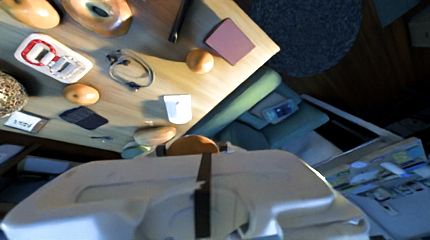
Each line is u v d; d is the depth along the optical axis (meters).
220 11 0.316
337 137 2.139
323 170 0.961
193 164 0.122
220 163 0.124
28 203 0.075
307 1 0.884
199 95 0.463
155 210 0.078
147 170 0.113
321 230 0.076
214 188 0.080
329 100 1.549
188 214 0.079
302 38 1.038
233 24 0.304
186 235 0.085
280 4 0.874
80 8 0.257
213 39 0.319
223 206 0.085
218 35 0.314
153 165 0.120
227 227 0.092
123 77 0.386
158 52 0.356
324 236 0.073
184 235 0.085
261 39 0.370
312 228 0.077
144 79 0.399
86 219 0.064
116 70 0.368
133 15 0.299
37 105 0.406
